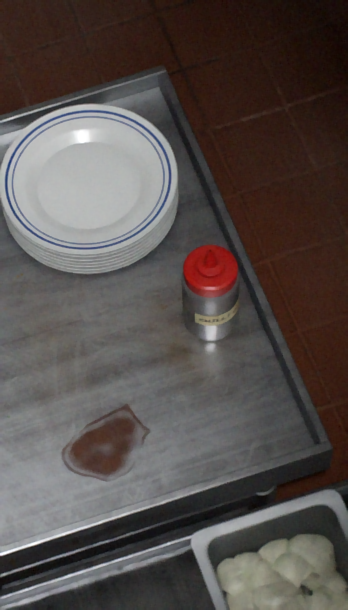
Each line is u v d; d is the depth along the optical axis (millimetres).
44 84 3381
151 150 2183
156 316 2141
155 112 2292
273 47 3363
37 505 2035
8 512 2035
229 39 3383
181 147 2260
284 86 3314
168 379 2097
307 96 3297
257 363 2094
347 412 2966
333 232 3144
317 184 3198
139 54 3390
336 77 3311
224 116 3295
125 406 2085
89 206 2167
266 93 3311
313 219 3162
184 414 2071
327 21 3378
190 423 2065
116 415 2081
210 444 2048
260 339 2109
